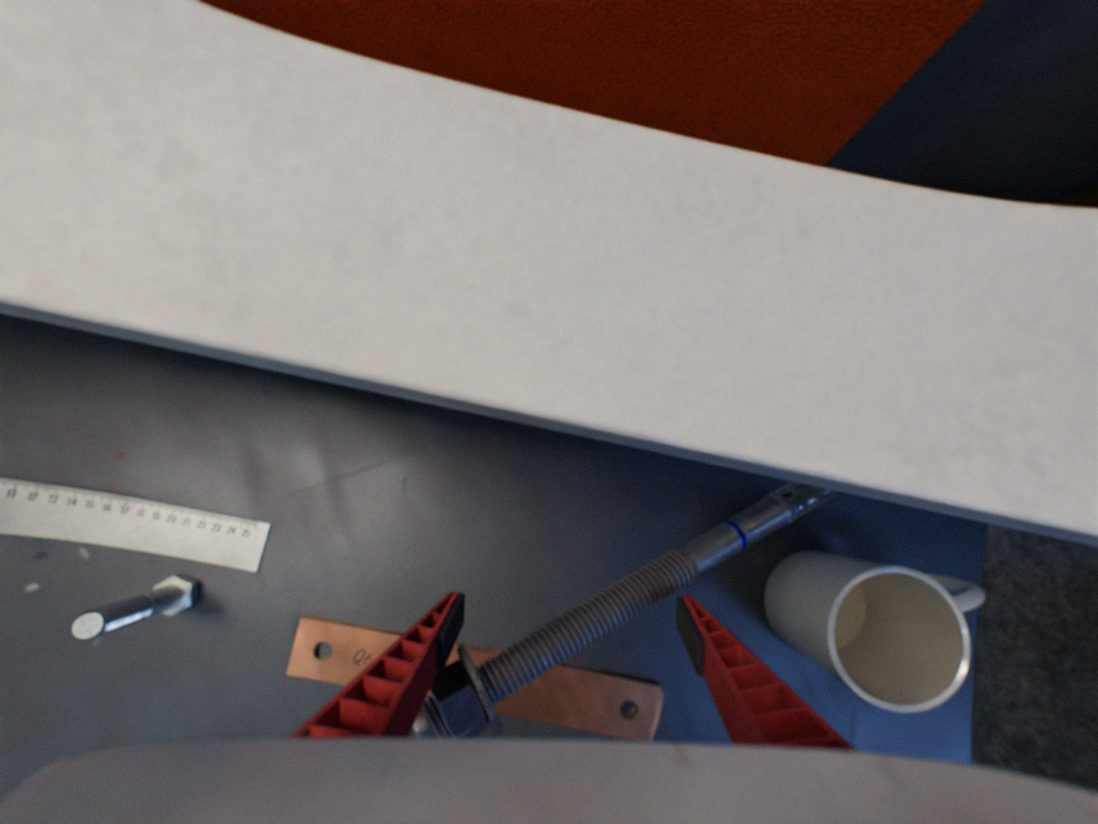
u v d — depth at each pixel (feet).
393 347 0.399
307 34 1.652
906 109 3.565
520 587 1.432
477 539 1.436
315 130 0.410
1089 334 0.430
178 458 1.411
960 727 1.468
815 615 1.207
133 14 0.409
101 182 0.398
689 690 1.435
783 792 0.218
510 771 0.226
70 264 0.392
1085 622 4.550
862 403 0.416
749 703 0.443
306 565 1.406
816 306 0.421
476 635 1.416
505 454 1.459
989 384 0.423
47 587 1.372
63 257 0.392
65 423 1.404
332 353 0.397
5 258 0.390
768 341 0.416
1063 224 0.436
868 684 1.245
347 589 1.407
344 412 1.444
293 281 0.399
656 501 1.472
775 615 1.397
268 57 0.412
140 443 1.409
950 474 0.415
